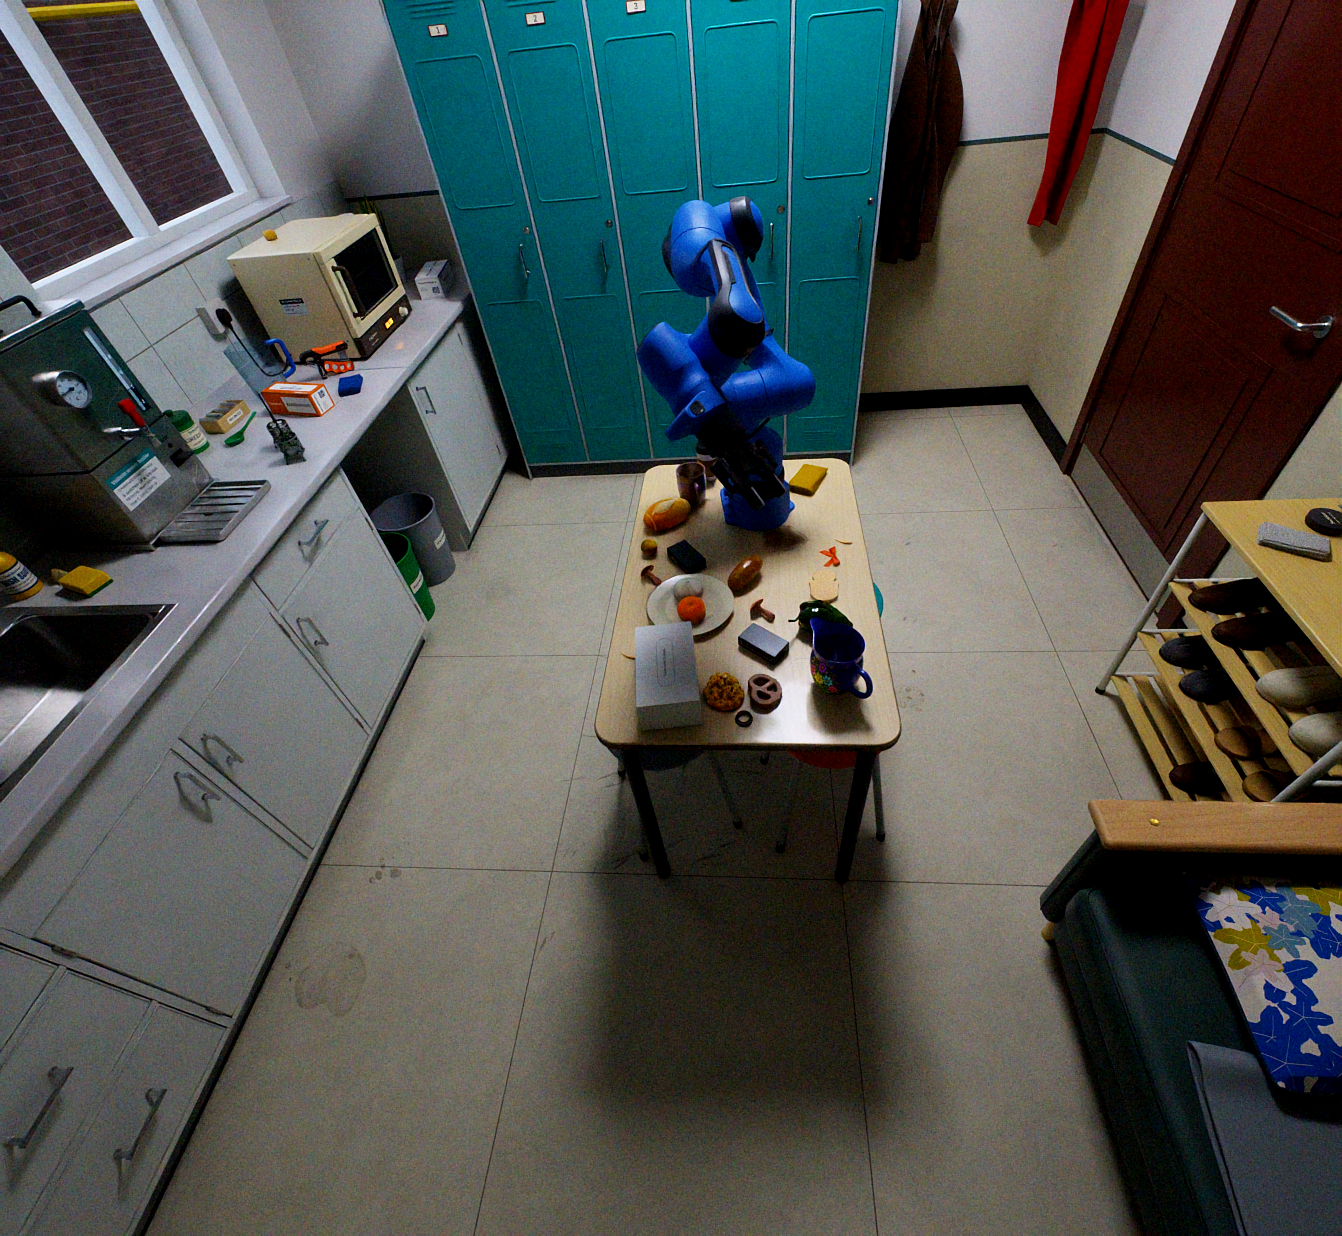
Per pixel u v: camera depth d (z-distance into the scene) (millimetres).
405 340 2404
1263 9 1723
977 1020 1457
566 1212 1291
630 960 1611
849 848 1533
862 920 1628
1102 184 2527
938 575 2480
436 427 2497
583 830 1868
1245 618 1526
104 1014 1205
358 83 2543
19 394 1294
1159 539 2200
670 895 1715
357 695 1979
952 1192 1261
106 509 1498
